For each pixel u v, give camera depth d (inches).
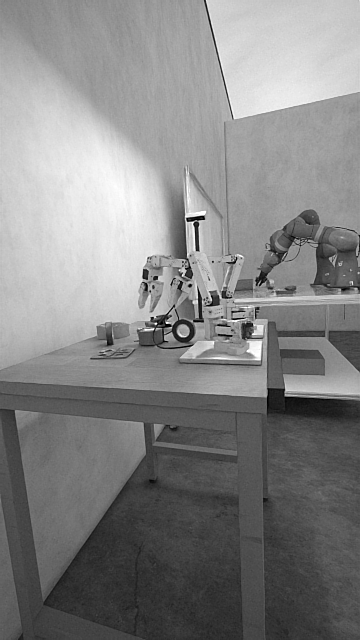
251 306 39.27
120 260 59.90
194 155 120.76
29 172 37.41
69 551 43.85
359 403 90.98
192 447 57.43
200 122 132.20
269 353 28.77
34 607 29.28
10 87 34.80
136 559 44.03
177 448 57.42
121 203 60.60
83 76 48.63
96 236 51.71
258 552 20.46
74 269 45.78
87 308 48.91
